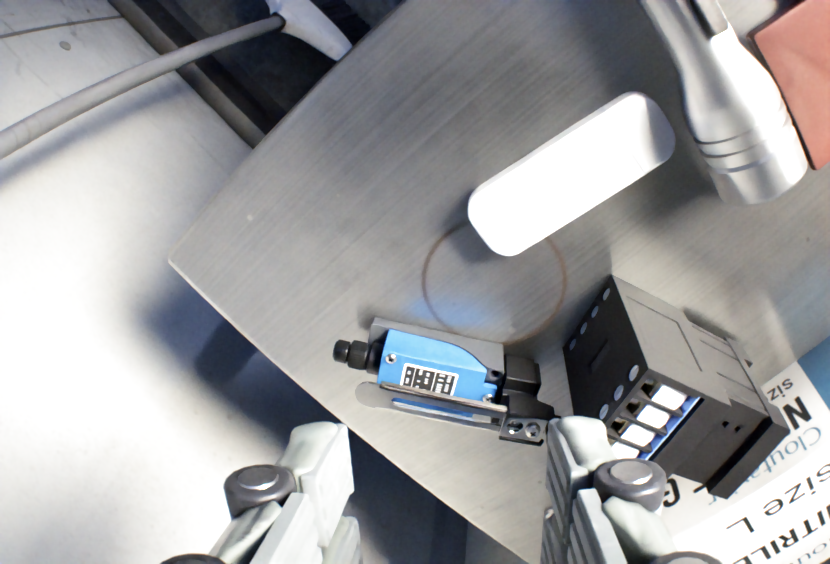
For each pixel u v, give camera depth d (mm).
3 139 361
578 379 241
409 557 608
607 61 217
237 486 104
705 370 210
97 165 606
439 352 262
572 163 225
